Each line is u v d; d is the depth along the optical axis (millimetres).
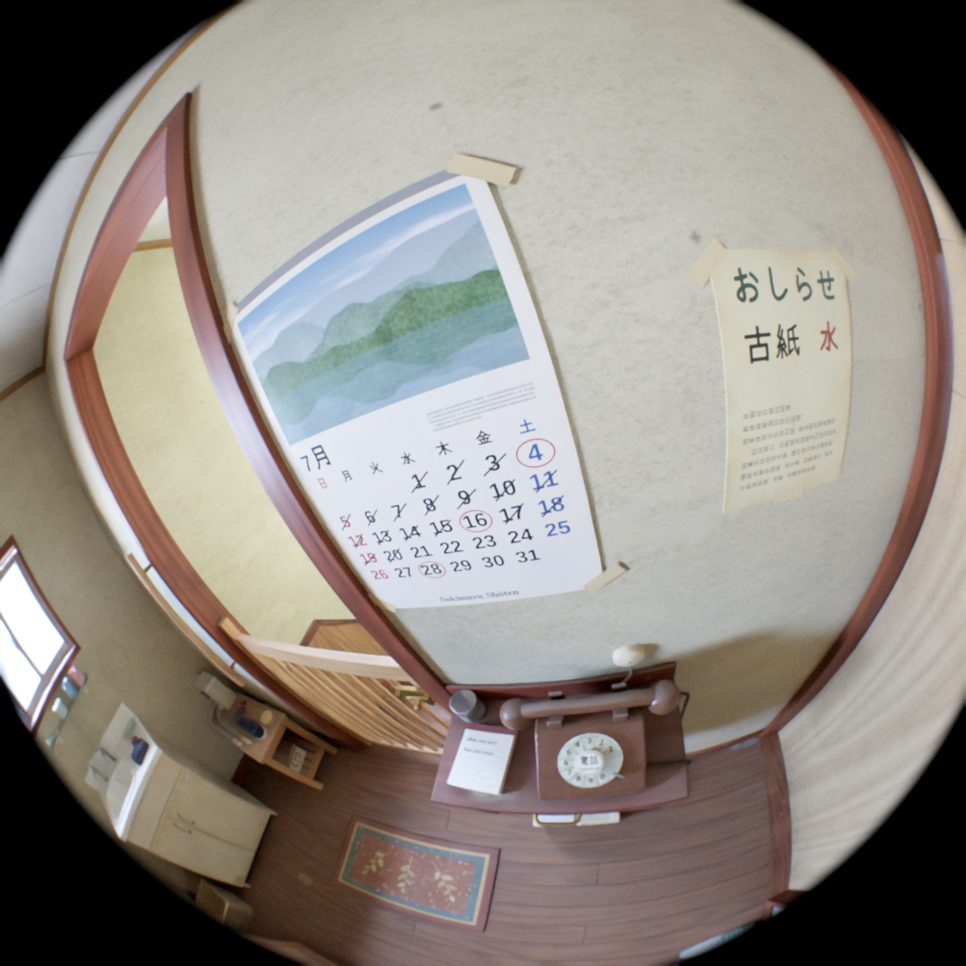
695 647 399
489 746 423
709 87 93
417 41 106
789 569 309
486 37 104
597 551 329
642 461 278
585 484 298
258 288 246
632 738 322
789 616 351
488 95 145
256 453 329
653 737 353
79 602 535
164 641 957
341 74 126
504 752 406
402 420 293
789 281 172
